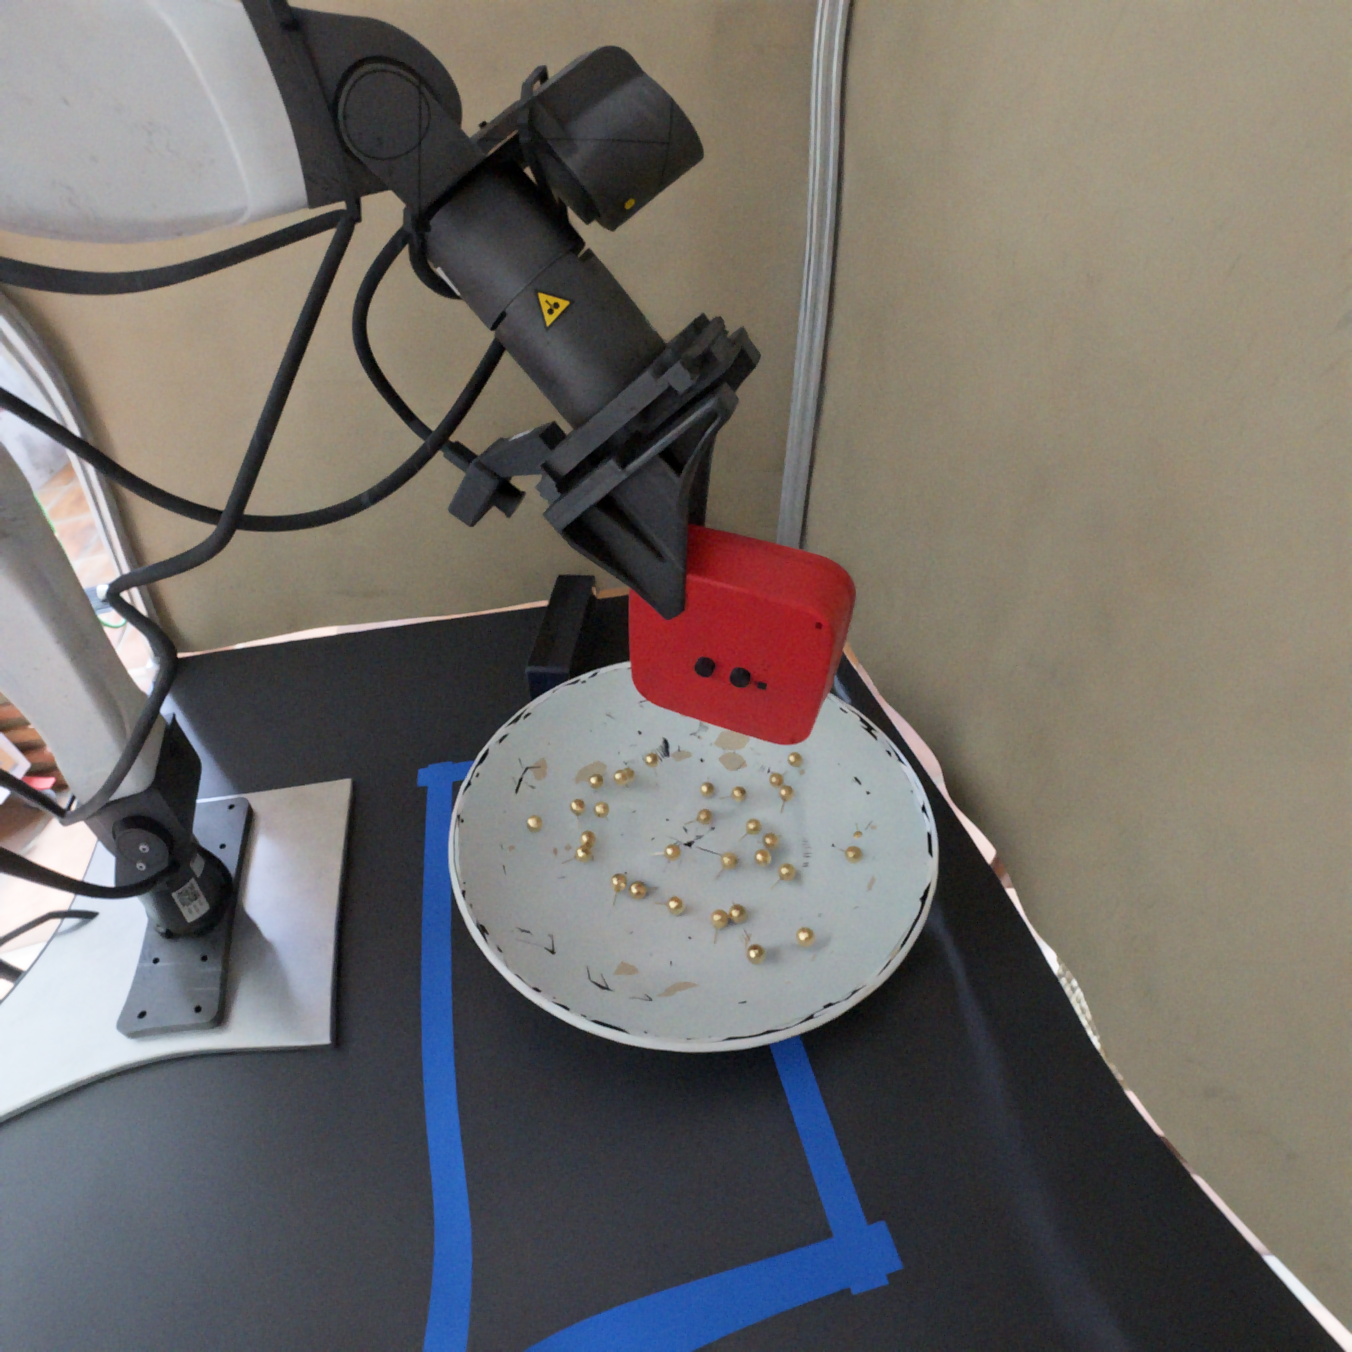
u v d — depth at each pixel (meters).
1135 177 0.305
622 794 0.561
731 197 0.602
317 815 0.561
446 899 0.512
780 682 0.383
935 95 0.434
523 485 0.723
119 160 0.232
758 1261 0.327
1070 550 0.411
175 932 0.456
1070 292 0.367
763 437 0.751
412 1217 0.343
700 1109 0.399
